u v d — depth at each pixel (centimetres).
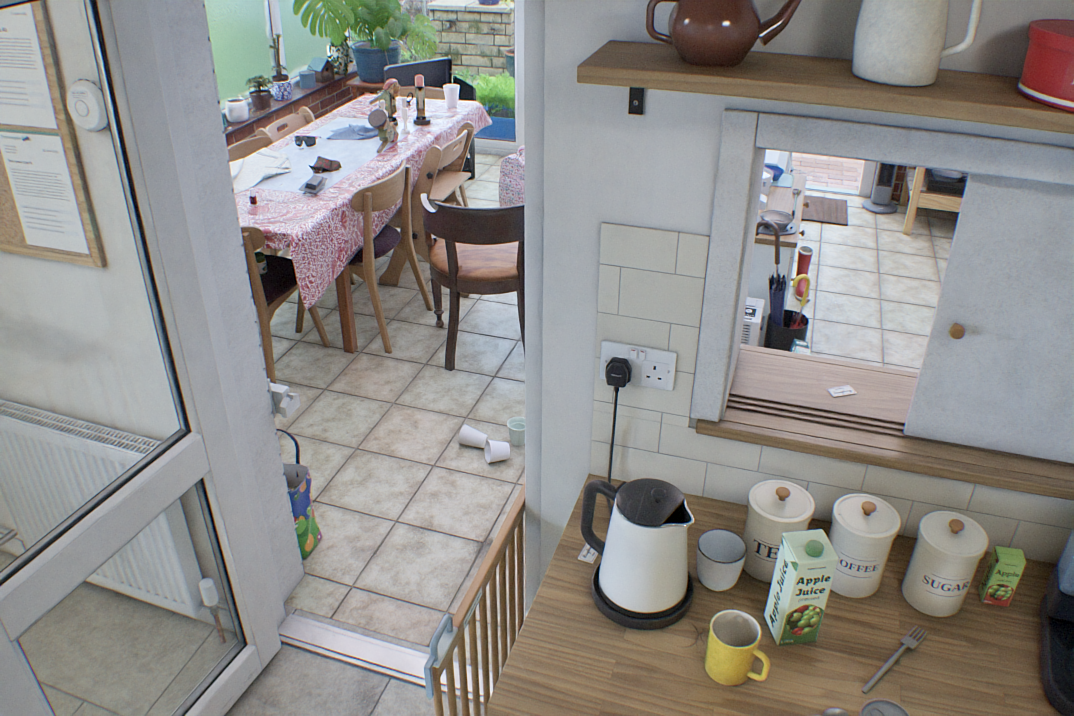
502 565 193.9
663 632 147.0
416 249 448.1
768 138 137.8
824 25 127.9
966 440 158.4
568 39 142.1
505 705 134.6
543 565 203.7
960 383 153.5
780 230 341.9
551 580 158.0
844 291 455.1
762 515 150.0
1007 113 107.4
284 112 564.8
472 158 598.3
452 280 374.3
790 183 389.6
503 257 377.6
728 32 117.7
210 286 205.4
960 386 153.8
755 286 348.9
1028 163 125.9
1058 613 139.6
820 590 137.4
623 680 138.5
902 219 541.1
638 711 133.3
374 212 395.4
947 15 111.4
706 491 176.5
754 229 169.3
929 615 148.2
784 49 131.6
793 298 448.5
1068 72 103.7
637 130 145.8
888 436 162.4
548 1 140.0
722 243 149.1
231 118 521.1
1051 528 154.3
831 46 129.0
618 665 141.1
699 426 167.2
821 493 167.6
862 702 133.2
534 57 147.6
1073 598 137.4
